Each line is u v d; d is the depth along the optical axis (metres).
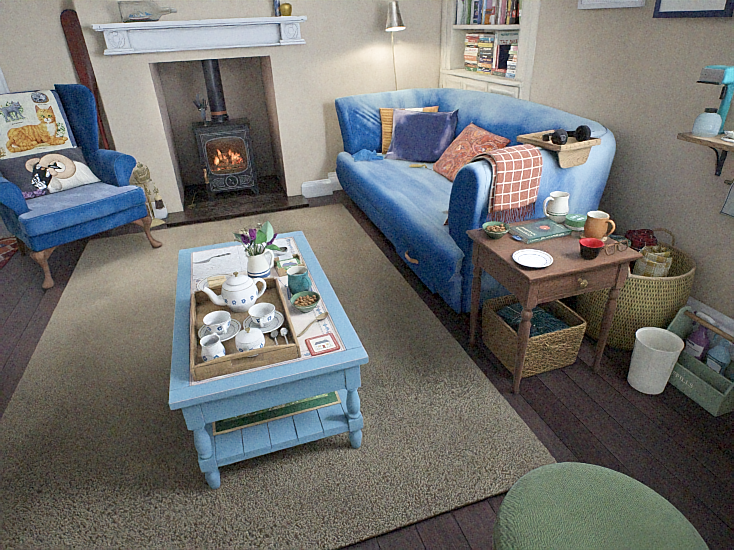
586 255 1.732
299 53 3.710
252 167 4.143
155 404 1.961
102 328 2.469
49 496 1.580
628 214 2.521
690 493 1.523
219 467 1.673
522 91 3.153
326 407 1.720
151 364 2.191
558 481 1.131
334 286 2.778
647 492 1.099
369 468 1.647
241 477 1.628
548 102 2.957
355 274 2.896
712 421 1.785
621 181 2.526
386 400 1.933
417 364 2.122
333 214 3.794
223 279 1.915
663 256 2.002
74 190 3.148
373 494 1.543
